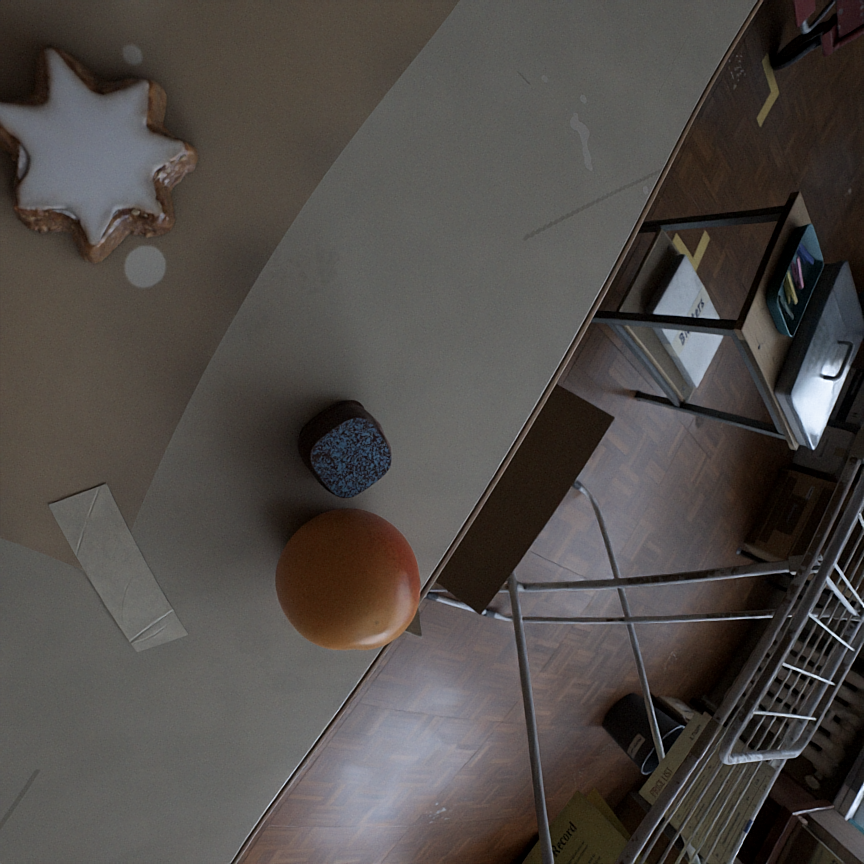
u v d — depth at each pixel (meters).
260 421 0.156
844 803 1.656
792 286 0.682
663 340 1.044
